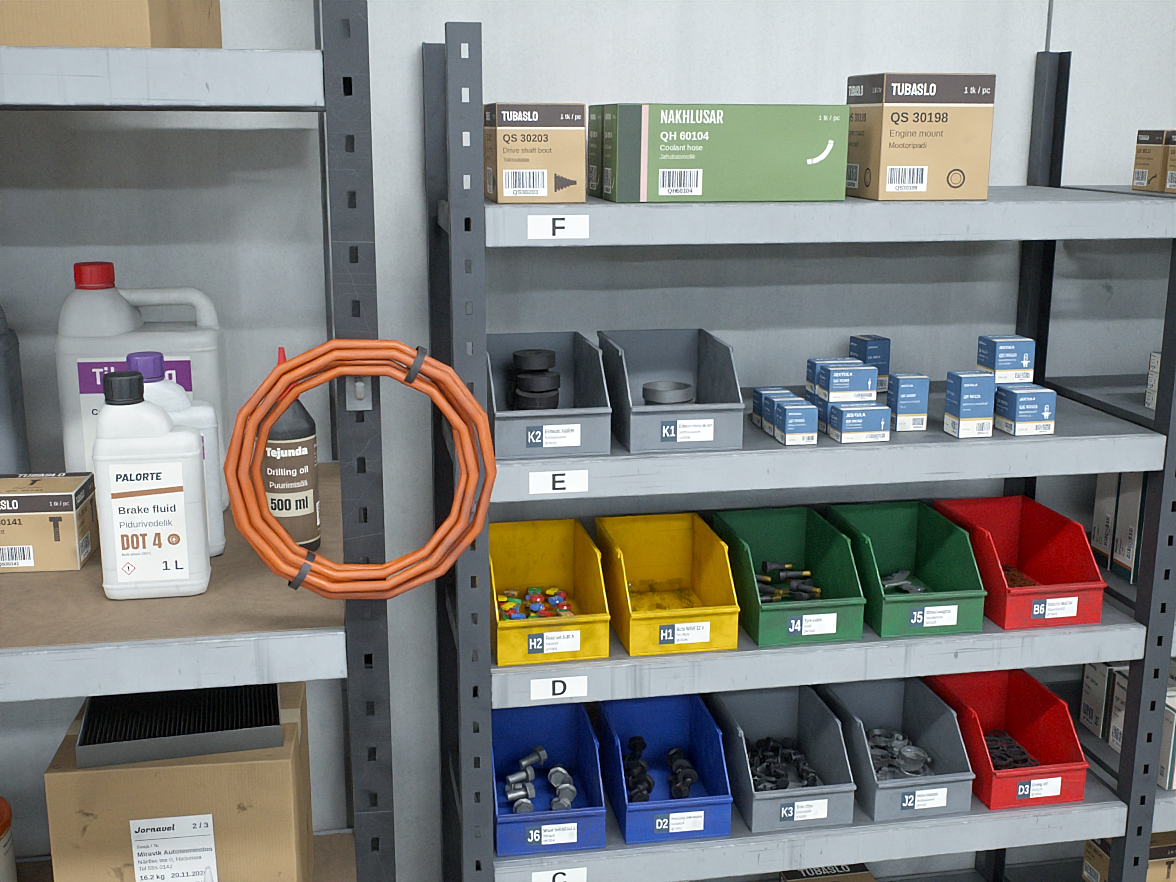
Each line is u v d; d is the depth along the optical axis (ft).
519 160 5.312
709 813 6.105
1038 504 6.754
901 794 6.275
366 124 3.942
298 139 6.424
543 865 5.918
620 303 6.902
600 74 6.622
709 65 6.713
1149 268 7.419
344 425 4.130
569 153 5.342
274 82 3.878
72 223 6.319
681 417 5.656
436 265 6.659
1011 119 7.074
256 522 3.993
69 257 6.350
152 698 5.925
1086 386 7.140
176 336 5.342
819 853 6.171
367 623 4.287
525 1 6.478
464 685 5.647
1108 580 6.859
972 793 6.548
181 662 4.212
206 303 5.470
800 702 6.896
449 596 6.743
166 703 5.905
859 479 5.786
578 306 6.864
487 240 5.256
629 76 6.651
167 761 5.514
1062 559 6.555
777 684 5.934
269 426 3.984
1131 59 7.125
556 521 6.462
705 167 5.458
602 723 6.582
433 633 7.114
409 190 6.575
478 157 5.168
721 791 6.244
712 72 6.724
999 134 7.081
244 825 5.572
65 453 5.422
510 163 5.308
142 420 4.437
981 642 6.081
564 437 5.579
